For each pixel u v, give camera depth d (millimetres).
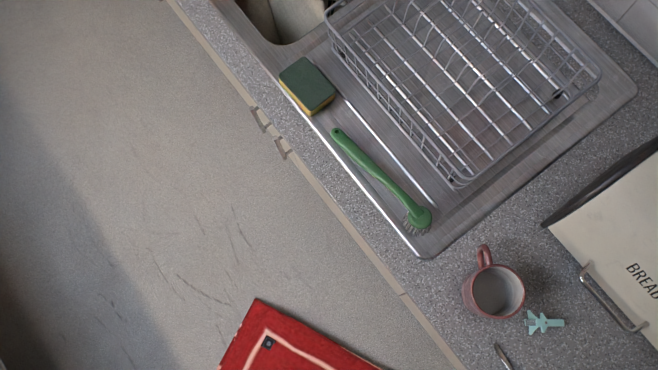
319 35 1049
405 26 1021
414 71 1020
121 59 2097
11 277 1930
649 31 949
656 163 782
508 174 957
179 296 1866
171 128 2014
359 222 961
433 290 923
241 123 1996
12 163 2032
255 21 1184
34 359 1856
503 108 992
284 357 1733
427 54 1029
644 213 787
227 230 1906
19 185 2009
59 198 1985
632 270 817
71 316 1880
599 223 827
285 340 1743
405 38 1040
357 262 1844
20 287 1919
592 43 999
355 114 1012
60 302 1894
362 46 1040
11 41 2155
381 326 1789
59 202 1981
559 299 904
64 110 2066
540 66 1005
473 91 1004
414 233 926
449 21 1041
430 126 994
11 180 2016
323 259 1856
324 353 1729
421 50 1032
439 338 1424
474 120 991
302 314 1819
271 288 1847
